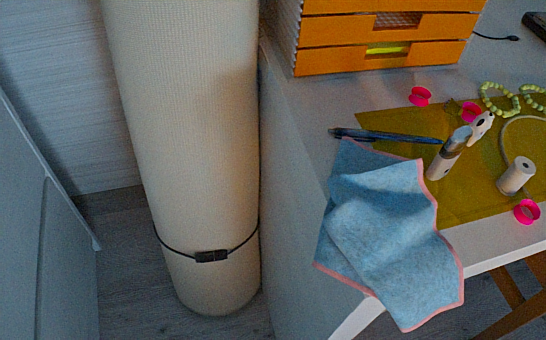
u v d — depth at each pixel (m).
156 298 1.029
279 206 0.633
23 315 0.545
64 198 0.858
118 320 0.980
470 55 0.592
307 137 0.449
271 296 0.917
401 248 0.353
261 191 0.781
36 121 0.873
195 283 0.856
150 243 1.129
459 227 0.388
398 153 0.443
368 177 0.377
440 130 0.473
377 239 0.345
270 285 0.899
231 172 0.640
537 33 0.655
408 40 0.490
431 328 1.026
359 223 0.348
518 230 0.390
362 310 0.376
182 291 0.921
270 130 0.597
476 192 0.417
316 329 0.533
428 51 0.516
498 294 1.097
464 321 1.042
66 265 0.786
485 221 0.394
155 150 0.581
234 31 0.477
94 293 0.994
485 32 0.647
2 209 0.549
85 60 0.784
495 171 0.439
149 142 0.574
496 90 0.540
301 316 0.617
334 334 0.460
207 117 0.541
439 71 0.553
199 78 0.494
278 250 0.713
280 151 0.557
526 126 0.495
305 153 0.439
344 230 0.348
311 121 0.465
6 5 0.632
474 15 0.478
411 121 0.479
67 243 0.821
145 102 0.519
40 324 0.598
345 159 0.418
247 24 0.490
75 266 0.842
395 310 0.329
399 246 0.352
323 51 0.472
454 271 0.354
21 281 0.565
